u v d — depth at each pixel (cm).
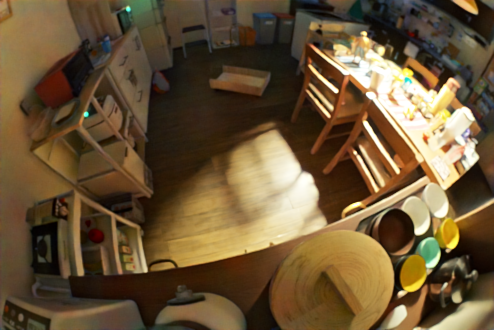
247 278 38.3
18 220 40.6
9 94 36.5
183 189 141.0
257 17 226.0
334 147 161.8
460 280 22.0
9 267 23.8
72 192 59.0
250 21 255.3
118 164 98.7
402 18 185.1
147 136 168.1
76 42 95.0
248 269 39.4
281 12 248.0
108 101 97.1
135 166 115.5
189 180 145.0
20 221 41.8
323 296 27.1
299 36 211.7
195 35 254.1
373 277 28.1
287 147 161.1
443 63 157.9
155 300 34.2
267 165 152.0
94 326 15.6
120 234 100.5
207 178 146.0
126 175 104.1
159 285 36.3
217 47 261.6
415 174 98.6
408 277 31.5
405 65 134.0
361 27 185.0
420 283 27.2
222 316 24.7
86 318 15.3
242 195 139.2
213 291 36.5
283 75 218.3
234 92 198.7
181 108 186.7
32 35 39.0
